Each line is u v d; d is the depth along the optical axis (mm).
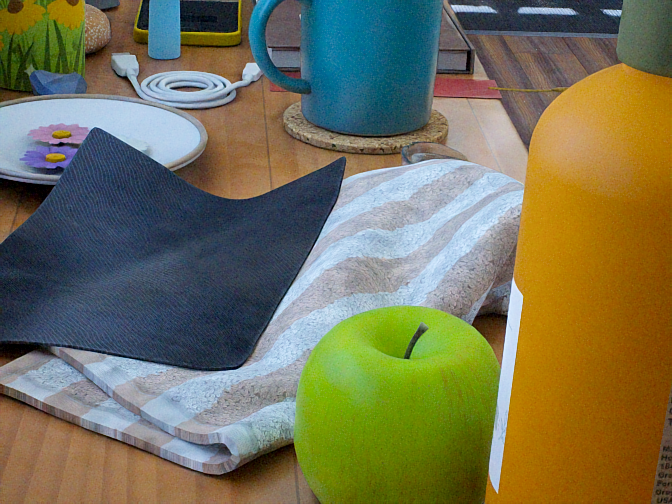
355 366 525
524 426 473
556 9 4241
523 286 466
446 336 548
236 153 902
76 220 783
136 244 771
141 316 673
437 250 701
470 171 750
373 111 910
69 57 989
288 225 748
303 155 904
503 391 486
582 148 437
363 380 521
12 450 591
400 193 750
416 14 894
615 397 450
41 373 638
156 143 884
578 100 450
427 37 907
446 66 1067
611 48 3907
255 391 609
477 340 545
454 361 528
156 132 896
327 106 917
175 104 970
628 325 441
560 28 4061
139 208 799
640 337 441
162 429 601
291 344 638
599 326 445
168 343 652
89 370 631
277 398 608
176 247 767
